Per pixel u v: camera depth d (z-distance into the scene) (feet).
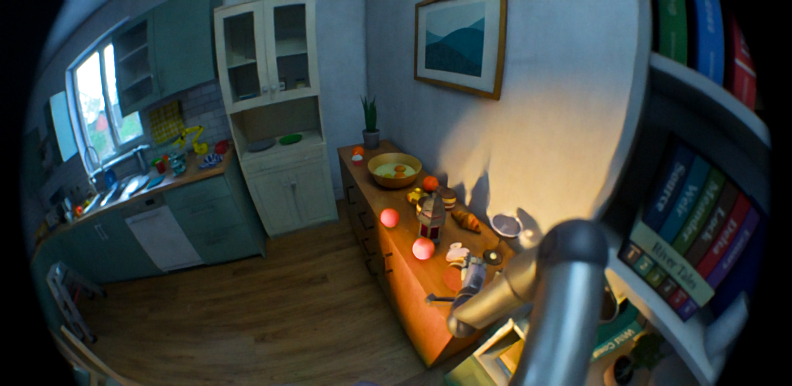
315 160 5.282
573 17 1.105
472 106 2.704
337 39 5.114
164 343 2.208
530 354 0.419
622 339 0.569
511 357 1.545
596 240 0.490
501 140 2.408
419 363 3.239
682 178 0.352
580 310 0.398
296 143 5.115
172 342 2.360
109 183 2.384
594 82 1.194
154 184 2.952
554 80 1.558
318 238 6.094
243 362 2.743
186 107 3.922
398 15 3.635
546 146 1.857
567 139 1.614
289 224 5.832
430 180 3.416
